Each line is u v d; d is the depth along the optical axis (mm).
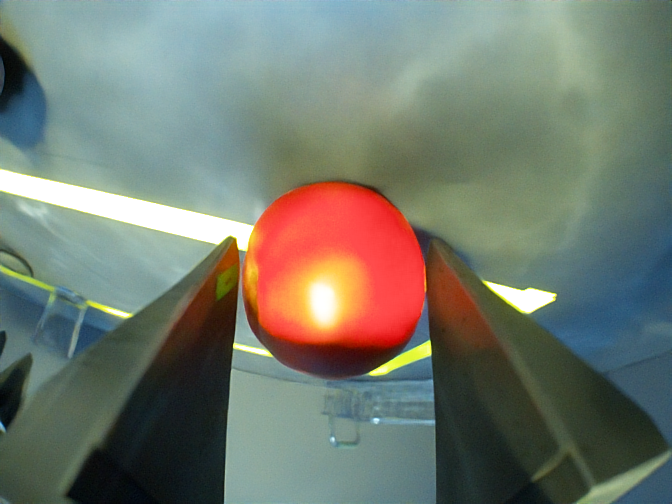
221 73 72
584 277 133
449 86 68
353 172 100
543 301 162
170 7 54
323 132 87
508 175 89
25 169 111
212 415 71
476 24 52
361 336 72
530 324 55
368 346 73
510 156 82
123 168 108
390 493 543
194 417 61
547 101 63
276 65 69
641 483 219
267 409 582
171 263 183
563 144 73
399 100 74
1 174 115
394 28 57
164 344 52
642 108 53
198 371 65
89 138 94
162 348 51
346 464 560
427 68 65
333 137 88
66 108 80
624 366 327
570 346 240
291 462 540
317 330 70
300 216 75
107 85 73
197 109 83
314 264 70
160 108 82
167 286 223
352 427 601
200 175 109
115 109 82
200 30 60
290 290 71
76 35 57
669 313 158
